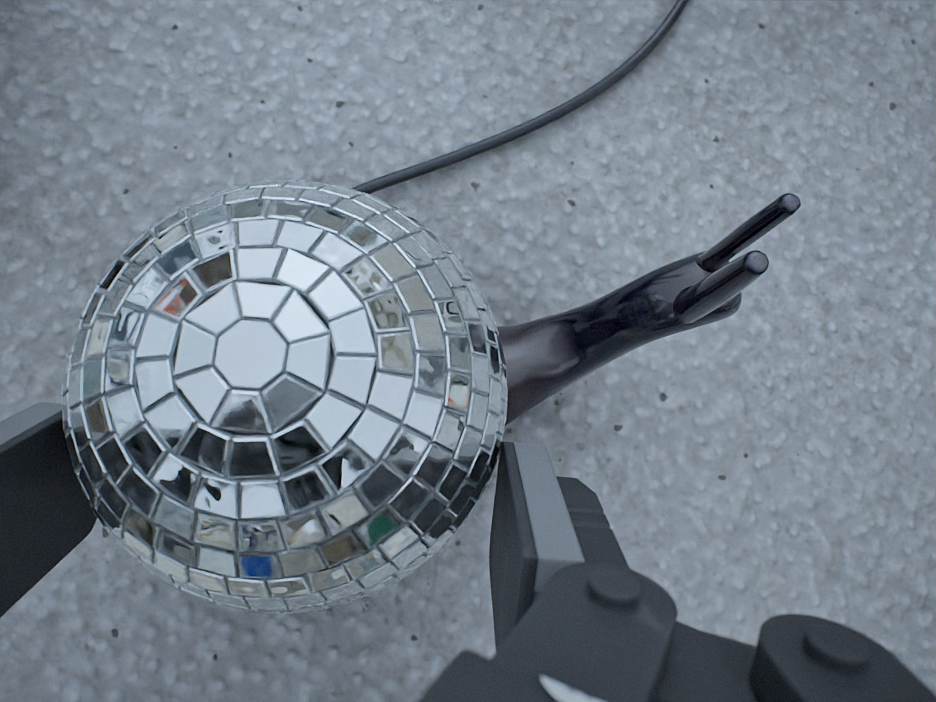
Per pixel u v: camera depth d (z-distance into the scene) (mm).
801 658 57
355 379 77
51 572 148
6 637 144
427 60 188
